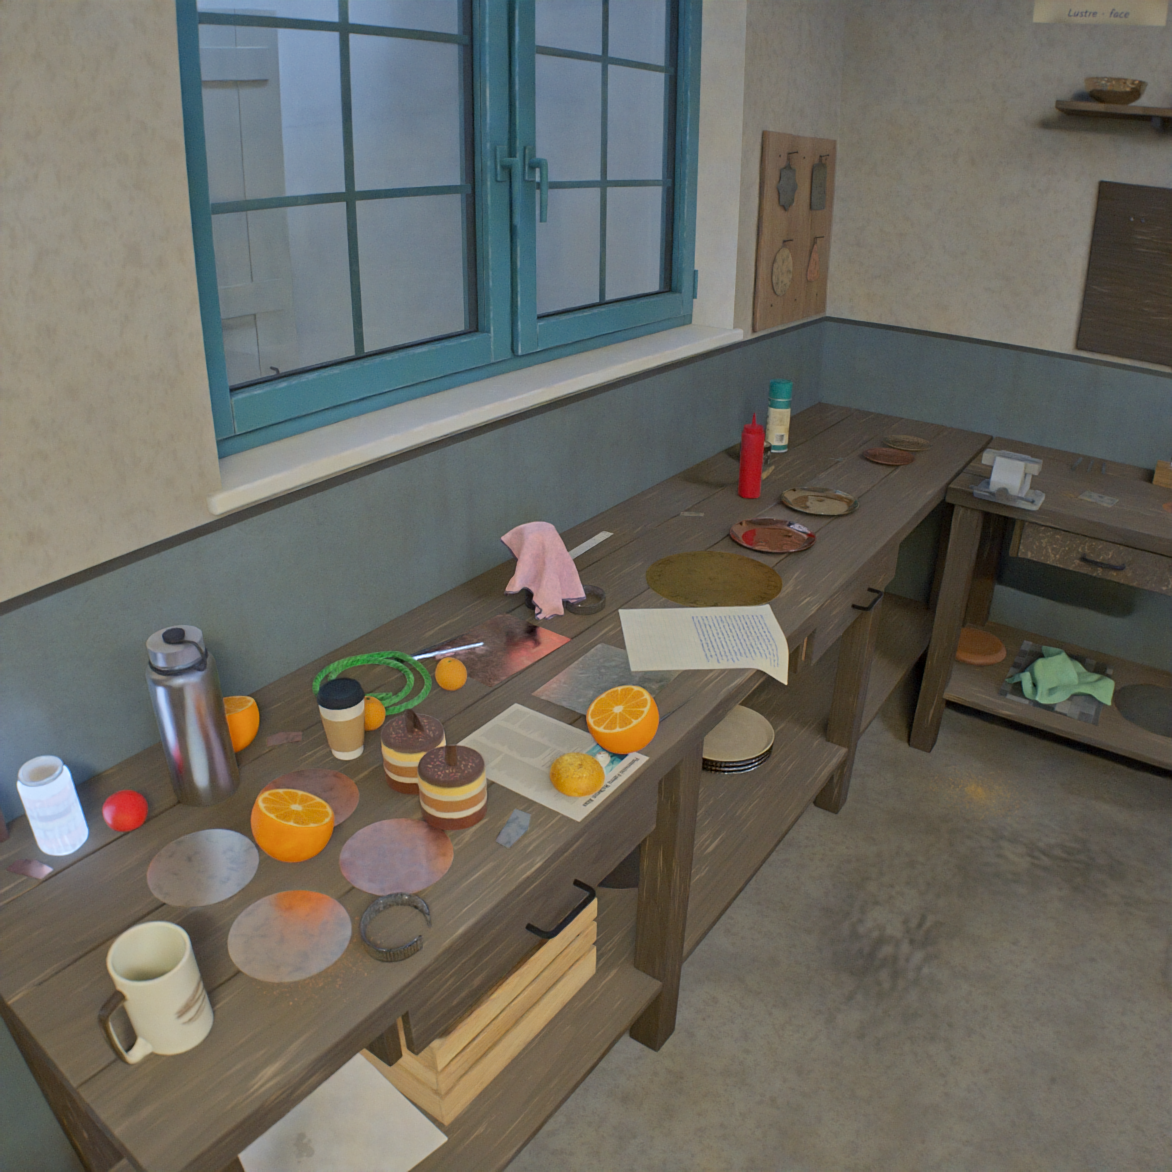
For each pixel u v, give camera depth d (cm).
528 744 130.6
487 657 152.9
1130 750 227.2
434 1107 136.7
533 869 107.5
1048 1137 150.8
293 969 92.2
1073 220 241.3
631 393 212.4
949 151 255.4
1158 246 227.9
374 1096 141.3
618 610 168.6
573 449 199.2
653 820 134.9
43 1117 124.7
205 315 130.1
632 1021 157.9
